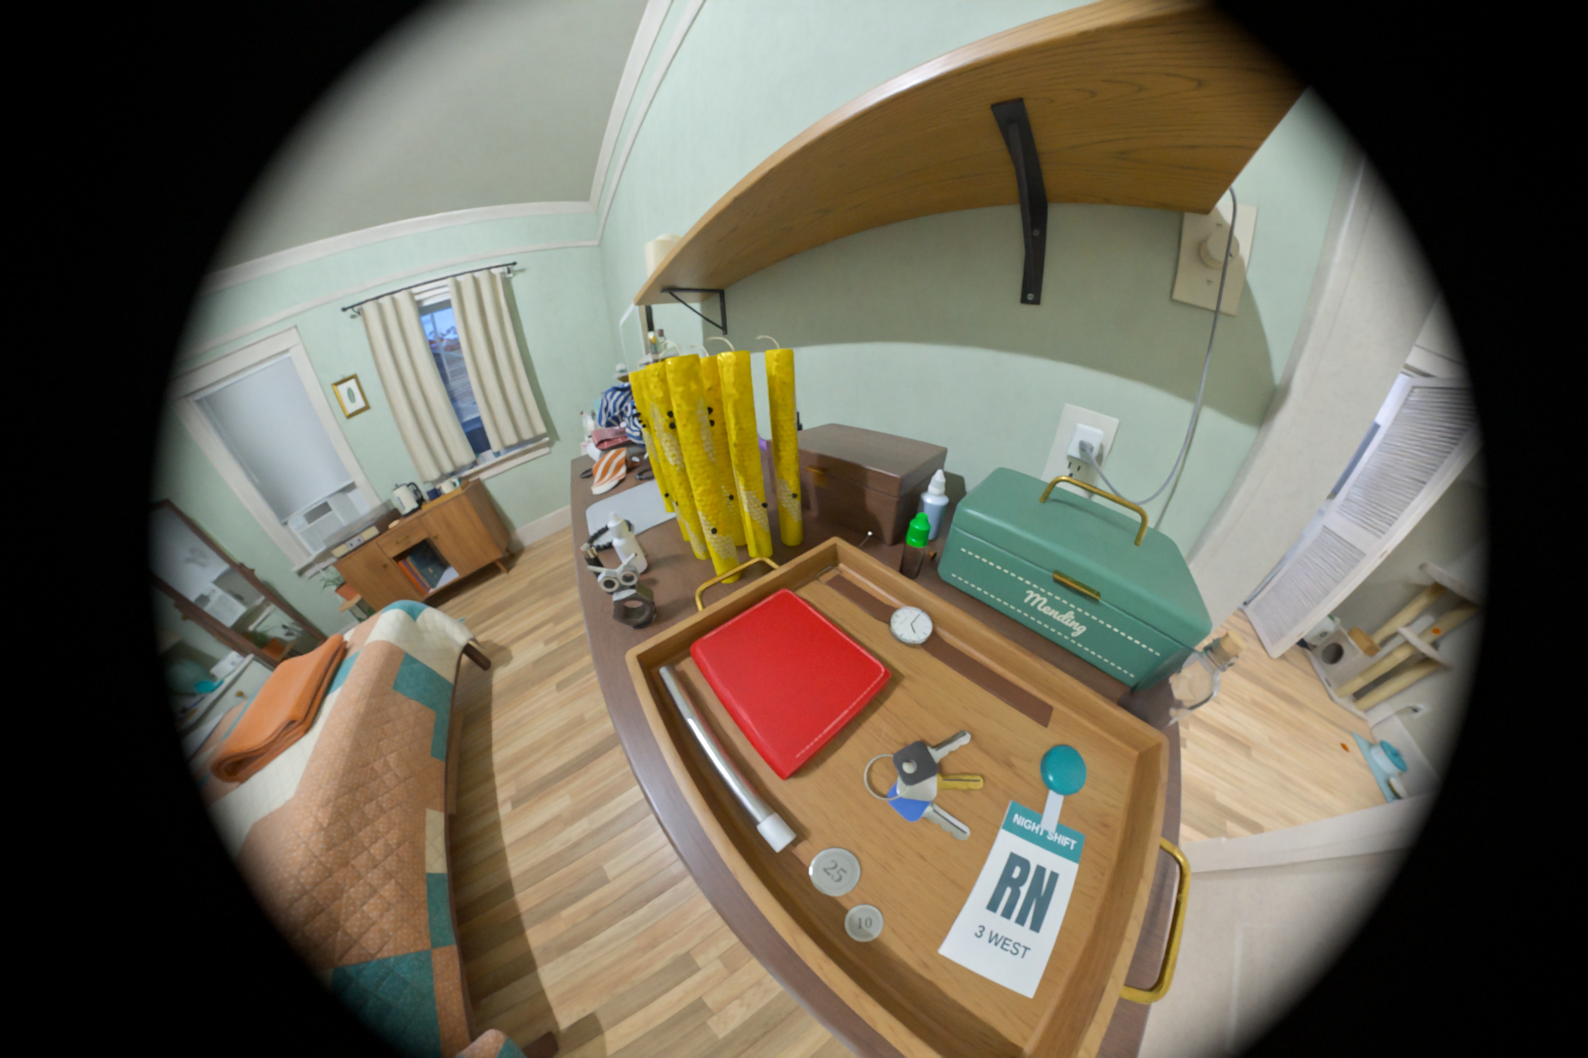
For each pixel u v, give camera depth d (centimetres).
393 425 64.2
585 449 129.1
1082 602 15.3
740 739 13.7
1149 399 16.7
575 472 58.8
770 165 14.2
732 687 15.0
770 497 40.5
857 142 10.9
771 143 24.7
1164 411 15.9
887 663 18.1
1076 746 11.0
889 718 14.8
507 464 142.3
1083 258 14.4
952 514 36.1
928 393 36.7
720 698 14.7
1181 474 16.6
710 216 22.2
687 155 35.4
